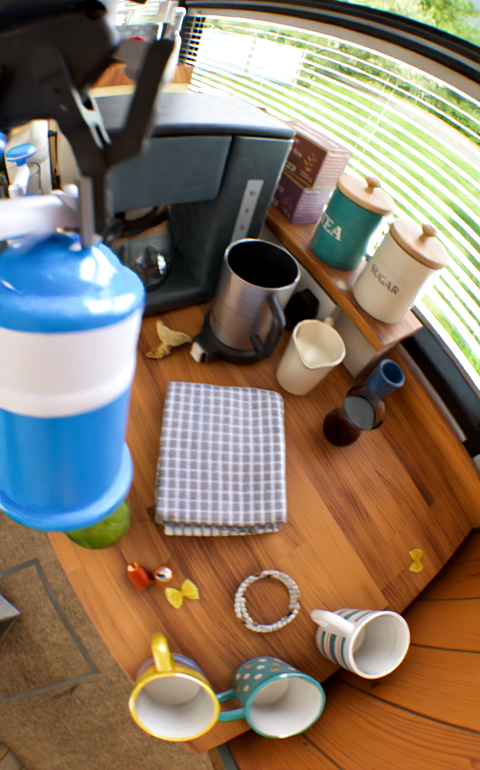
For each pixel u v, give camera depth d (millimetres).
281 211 507
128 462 265
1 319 120
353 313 442
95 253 152
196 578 352
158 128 249
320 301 505
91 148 108
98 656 859
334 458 474
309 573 384
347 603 372
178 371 480
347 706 253
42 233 146
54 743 582
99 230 140
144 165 281
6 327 122
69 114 90
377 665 275
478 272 387
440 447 493
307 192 453
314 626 349
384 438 512
